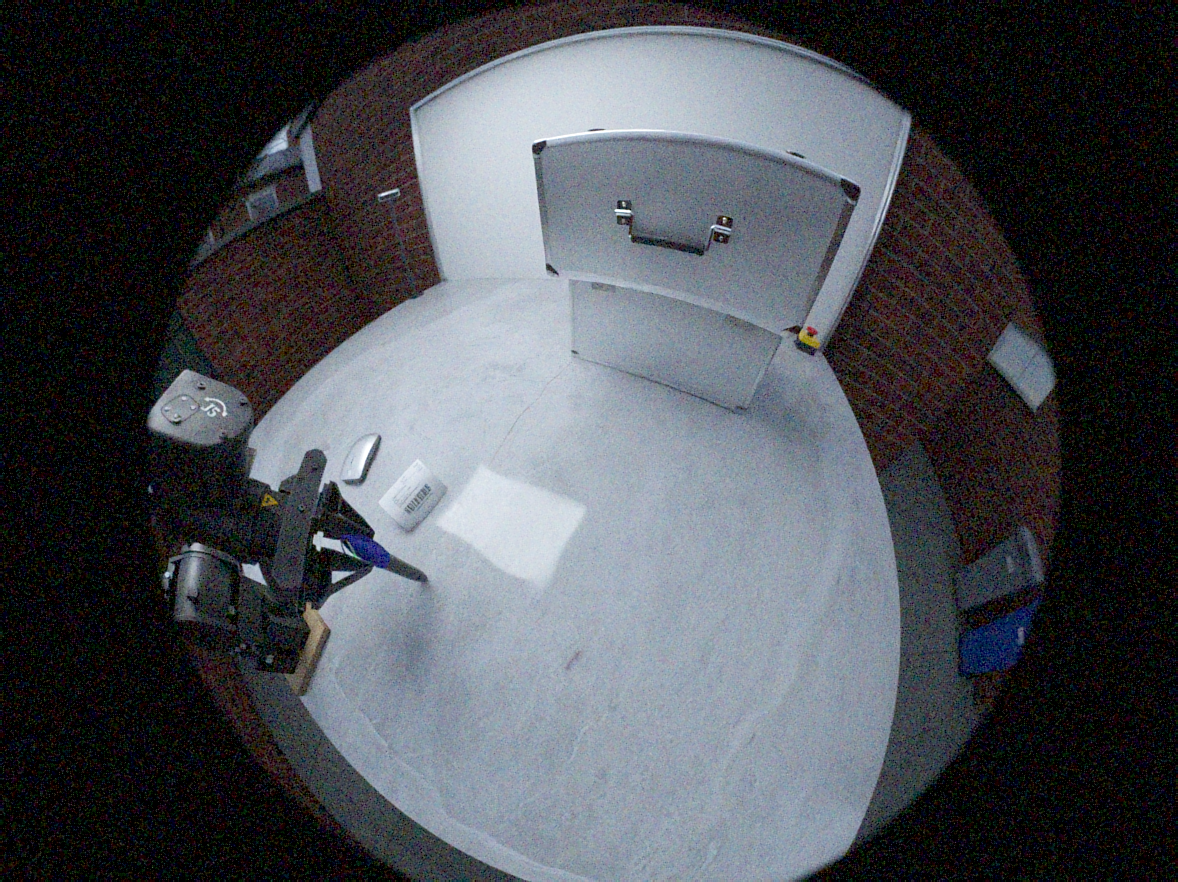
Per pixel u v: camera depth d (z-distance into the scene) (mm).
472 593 237
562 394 431
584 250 275
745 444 381
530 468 338
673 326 366
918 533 1138
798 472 352
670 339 385
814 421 433
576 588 251
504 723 159
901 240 286
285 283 673
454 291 852
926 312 375
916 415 638
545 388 439
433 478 291
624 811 104
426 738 131
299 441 349
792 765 112
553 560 268
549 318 625
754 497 323
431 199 642
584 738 157
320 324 1113
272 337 750
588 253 277
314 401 434
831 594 234
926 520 1201
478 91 250
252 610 84
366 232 838
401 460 335
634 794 118
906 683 524
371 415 396
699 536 290
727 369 376
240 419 51
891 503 1322
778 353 600
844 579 244
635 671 201
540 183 206
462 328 605
